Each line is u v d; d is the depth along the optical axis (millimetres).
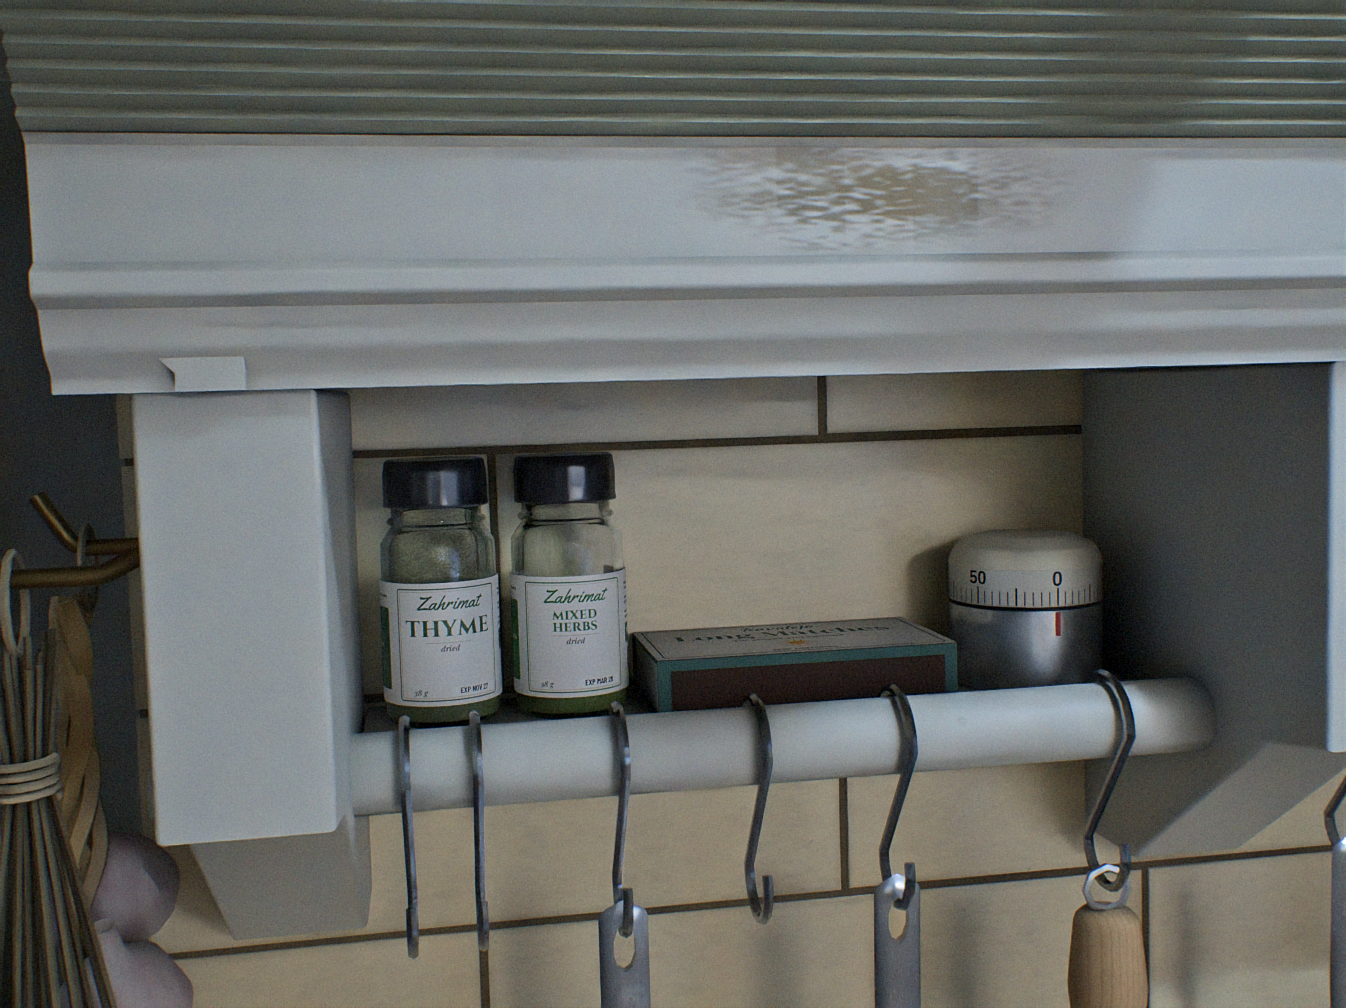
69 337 369
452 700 524
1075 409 619
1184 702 524
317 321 379
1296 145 423
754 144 393
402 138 375
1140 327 423
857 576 606
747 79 381
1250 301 427
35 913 428
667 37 373
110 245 366
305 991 577
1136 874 640
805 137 394
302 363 385
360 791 470
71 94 353
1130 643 585
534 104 375
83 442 1967
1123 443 584
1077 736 515
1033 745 512
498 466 576
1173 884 644
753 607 599
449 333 386
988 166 407
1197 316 425
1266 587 488
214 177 369
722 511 594
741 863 606
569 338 393
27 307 1942
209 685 394
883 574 608
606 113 381
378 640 572
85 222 365
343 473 499
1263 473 487
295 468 394
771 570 599
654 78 376
